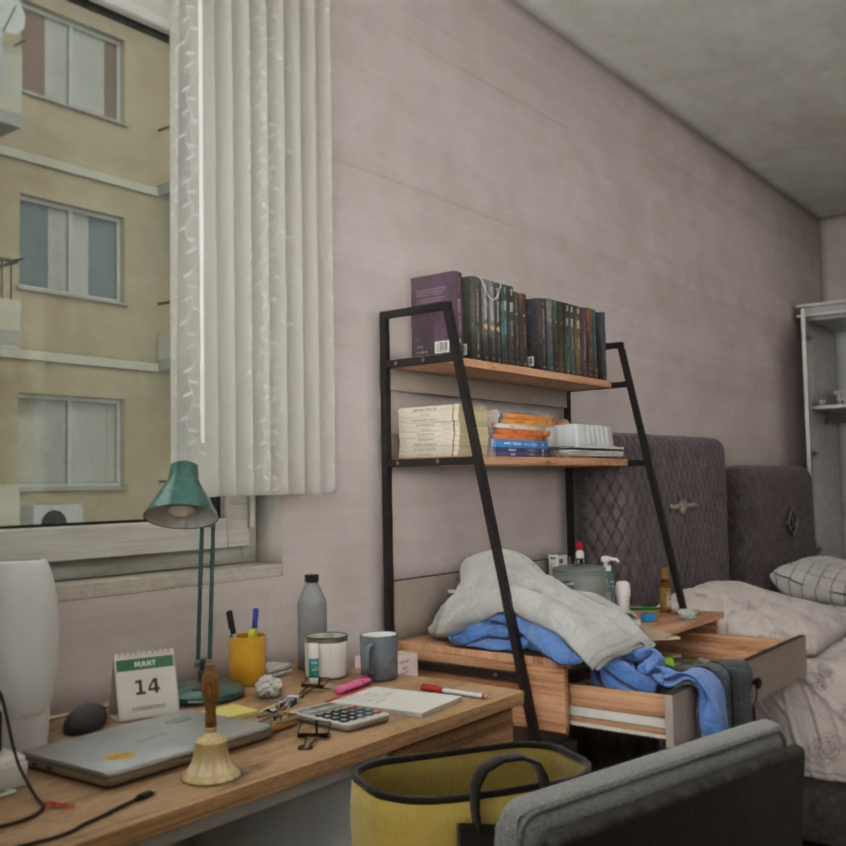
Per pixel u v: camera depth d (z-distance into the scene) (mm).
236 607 2156
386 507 2539
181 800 1270
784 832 996
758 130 4492
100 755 1412
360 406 2523
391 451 2559
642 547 3324
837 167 5051
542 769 1047
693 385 4310
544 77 3385
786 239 5505
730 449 4631
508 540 3049
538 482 3212
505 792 1044
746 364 4870
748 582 4295
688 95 4067
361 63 2598
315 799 1720
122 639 1920
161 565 2105
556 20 3384
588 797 839
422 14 2830
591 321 3161
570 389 3270
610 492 3270
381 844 1023
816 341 5632
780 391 5278
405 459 2506
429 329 2599
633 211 3907
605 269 3682
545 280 3318
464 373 2414
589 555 3308
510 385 3048
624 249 3823
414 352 2627
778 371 5268
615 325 3725
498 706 1827
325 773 1452
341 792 1683
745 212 4977
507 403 3086
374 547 2538
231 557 2262
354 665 2453
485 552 2558
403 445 2555
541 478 3229
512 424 2640
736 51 3656
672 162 4252
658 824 854
